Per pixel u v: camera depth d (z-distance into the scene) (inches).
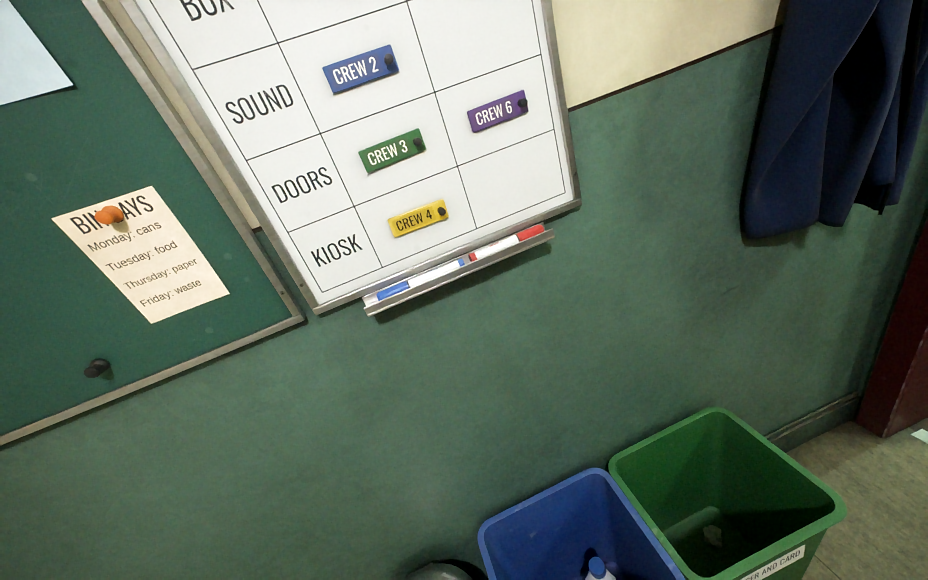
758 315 34.52
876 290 38.17
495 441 31.33
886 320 40.01
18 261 16.82
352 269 21.26
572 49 20.16
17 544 22.92
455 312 24.95
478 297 24.98
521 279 25.36
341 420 25.95
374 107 18.21
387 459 28.70
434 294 23.95
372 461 28.35
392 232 20.88
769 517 36.01
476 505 34.24
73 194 16.36
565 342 28.92
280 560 29.93
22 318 17.75
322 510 28.99
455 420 29.02
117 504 23.70
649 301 29.71
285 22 15.94
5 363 18.34
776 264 32.26
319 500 28.47
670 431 36.51
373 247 21.06
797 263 33.00
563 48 20.01
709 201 27.25
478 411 29.32
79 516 23.30
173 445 23.10
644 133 23.47
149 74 15.54
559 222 24.38
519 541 36.46
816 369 41.45
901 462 42.76
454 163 20.43
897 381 40.98
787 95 22.26
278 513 27.83
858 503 40.75
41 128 15.26
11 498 21.65
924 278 35.42
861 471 42.99
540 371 29.44
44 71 14.56
